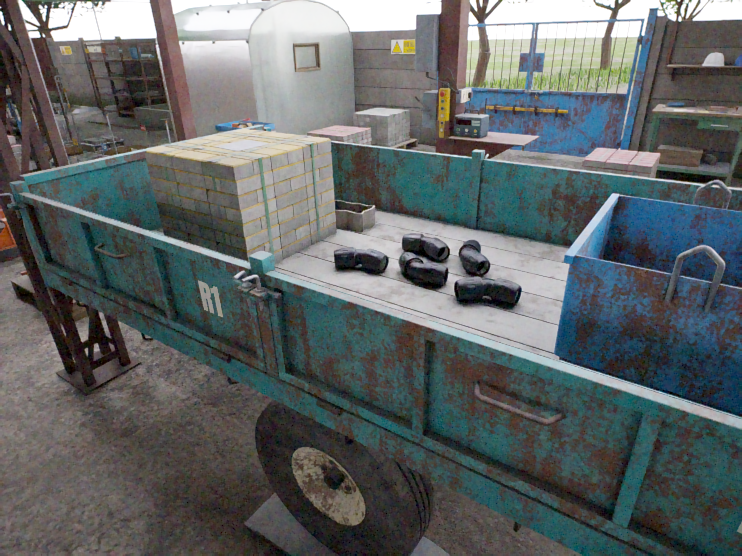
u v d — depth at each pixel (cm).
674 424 84.4
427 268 193.8
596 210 216.0
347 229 257.0
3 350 312.3
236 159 197.0
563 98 694.0
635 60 626.9
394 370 119.5
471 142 368.2
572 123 700.2
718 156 619.2
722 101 596.4
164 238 154.2
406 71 814.2
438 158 250.1
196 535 192.7
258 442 181.0
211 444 235.6
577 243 132.2
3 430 247.7
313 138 232.7
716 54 563.8
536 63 694.5
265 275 129.5
